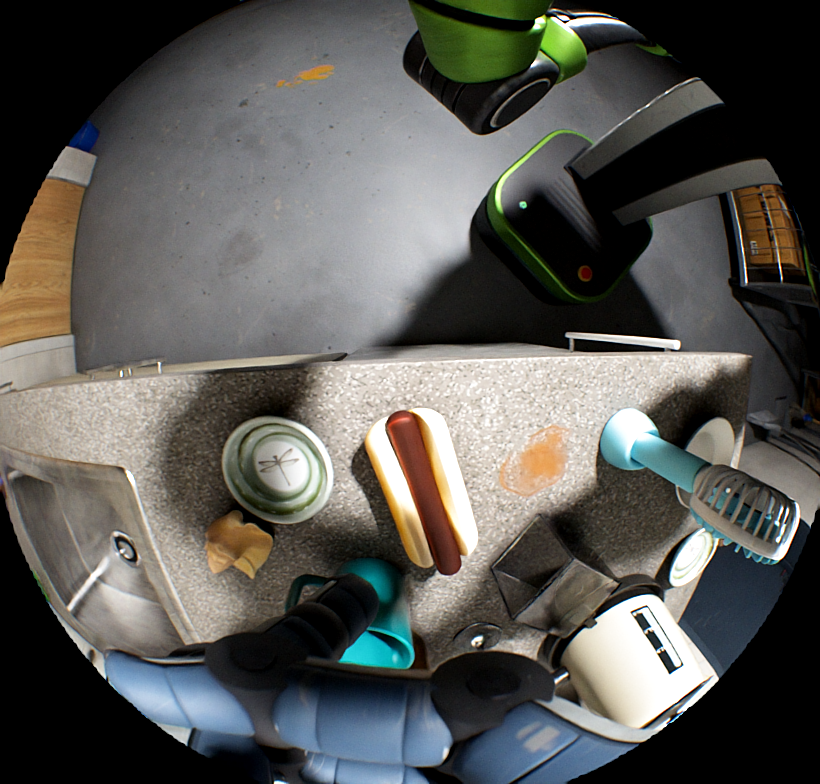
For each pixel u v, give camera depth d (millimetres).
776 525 114
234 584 309
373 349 1002
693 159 455
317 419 282
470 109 205
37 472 270
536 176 856
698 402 304
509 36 114
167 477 284
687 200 574
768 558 95
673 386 298
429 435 243
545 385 288
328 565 309
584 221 885
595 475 308
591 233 894
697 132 376
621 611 297
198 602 313
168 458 280
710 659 339
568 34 151
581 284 920
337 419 283
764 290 1055
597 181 801
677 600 366
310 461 278
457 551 266
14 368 642
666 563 344
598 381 291
